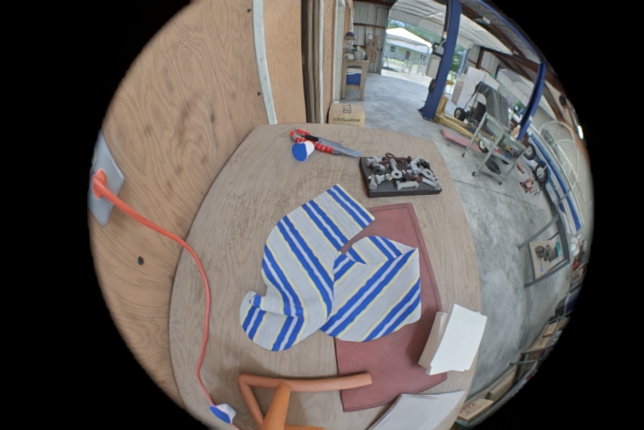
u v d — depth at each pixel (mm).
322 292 172
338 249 204
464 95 3027
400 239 218
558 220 443
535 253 829
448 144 2046
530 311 587
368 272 188
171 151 146
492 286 924
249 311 153
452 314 122
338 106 1680
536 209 1534
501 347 509
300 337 143
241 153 318
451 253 207
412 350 132
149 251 108
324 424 61
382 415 71
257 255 197
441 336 111
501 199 1545
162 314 98
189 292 148
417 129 2247
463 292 171
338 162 302
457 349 95
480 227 1282
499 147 1540
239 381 81
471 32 1344
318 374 117
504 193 1627
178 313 120
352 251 204
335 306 166
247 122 360
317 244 207
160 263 130
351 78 2507
